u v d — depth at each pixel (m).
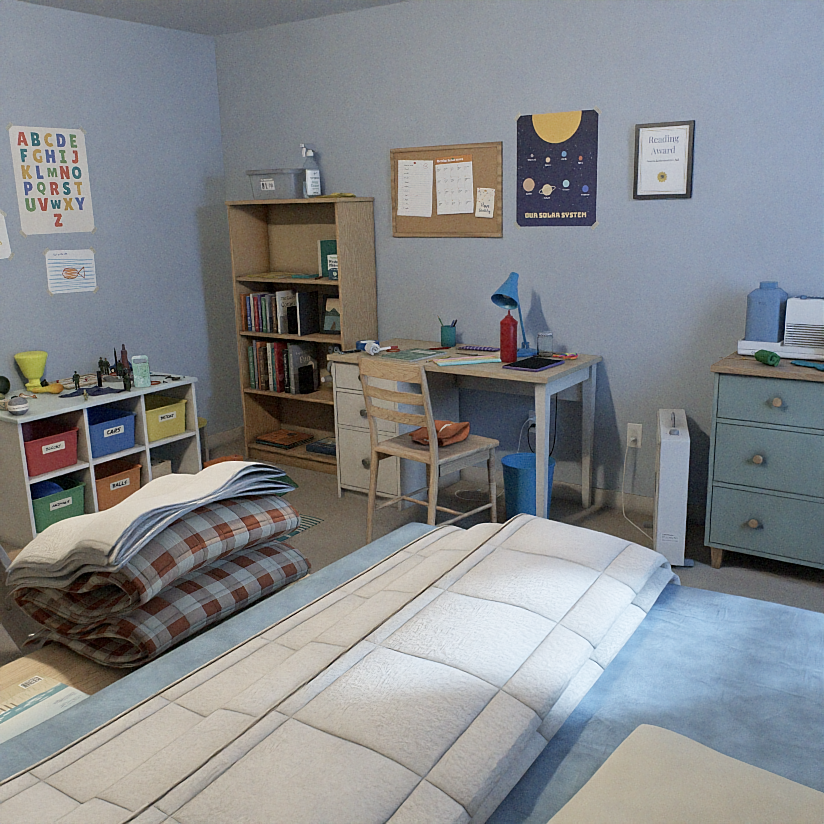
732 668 1.662
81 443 3.985
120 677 1.922
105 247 4.577
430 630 1.641
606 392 4.074
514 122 4.052
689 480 3.932
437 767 1.263
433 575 1.954
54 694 1.854
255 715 1.435
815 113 3.331
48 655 2.024
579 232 3.983
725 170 3.563
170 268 4.946
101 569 1.831
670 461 3.366
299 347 4.826
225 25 4.710
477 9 4.039
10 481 3.796
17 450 3.707
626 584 1.863
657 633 1.805
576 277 4.038
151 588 1.863
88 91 4.391
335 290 4.859
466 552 2.075
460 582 1.845
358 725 1.346
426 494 4.376
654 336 3.884
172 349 5.025
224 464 2.211
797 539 3.245
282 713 1.388
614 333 3.989
